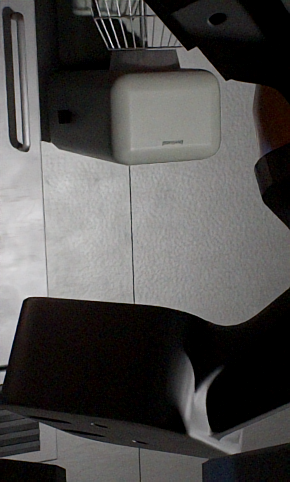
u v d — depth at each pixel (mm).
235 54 198
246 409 233
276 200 225
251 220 3187
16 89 2179
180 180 3076
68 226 2965
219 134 2498
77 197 2962
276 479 91
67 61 2755
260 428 3312
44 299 241
